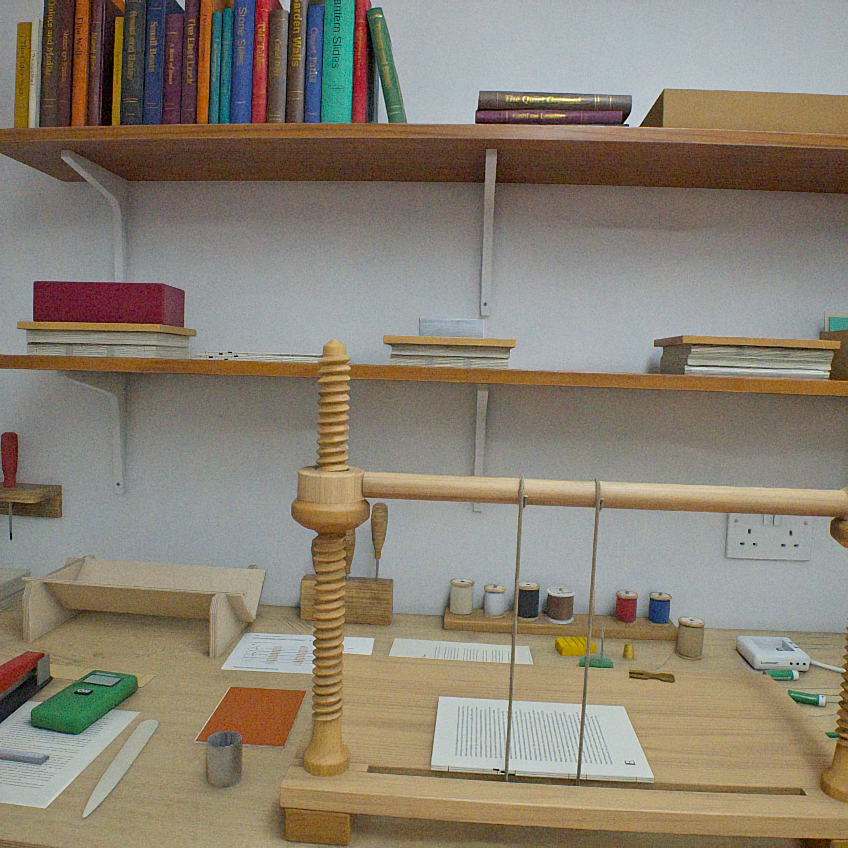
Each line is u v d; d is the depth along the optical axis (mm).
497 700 824
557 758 699
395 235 1260
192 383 1305
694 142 983
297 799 647
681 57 1203
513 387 1263
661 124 1003
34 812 671
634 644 1176
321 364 653
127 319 1134
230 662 1052
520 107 1047
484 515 1282
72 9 1057
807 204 1204
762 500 628
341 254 1269
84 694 873
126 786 726
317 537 664
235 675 1010
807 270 1211
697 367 1048
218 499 1316
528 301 1251
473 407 1270
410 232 1258
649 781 668
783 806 629
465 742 726
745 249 1217
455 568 1292
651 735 760
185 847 636
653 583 1267
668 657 1123
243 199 1276
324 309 1278
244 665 1044
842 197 1198
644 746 736
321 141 1036
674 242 1225
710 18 1195
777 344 1030
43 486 1317
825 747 734
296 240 1274
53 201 1302
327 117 1041
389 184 1255
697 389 1005
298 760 692
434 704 822
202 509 1320
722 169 1096
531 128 998
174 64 1062
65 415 1328
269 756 800
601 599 1276
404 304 1267
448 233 1253
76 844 629
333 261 1271
